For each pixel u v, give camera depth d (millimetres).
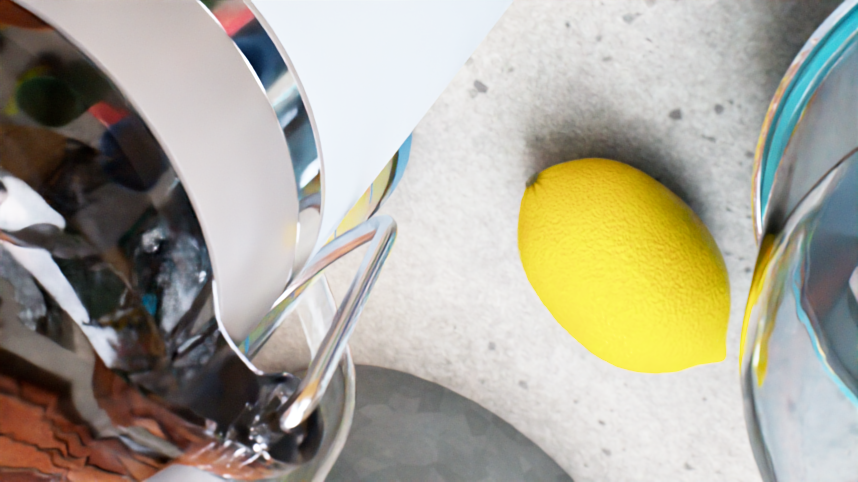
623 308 315
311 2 159
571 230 321
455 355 434
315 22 158
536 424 427
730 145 339
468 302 419
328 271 450
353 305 147
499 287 408
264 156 142
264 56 147
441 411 430
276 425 133
